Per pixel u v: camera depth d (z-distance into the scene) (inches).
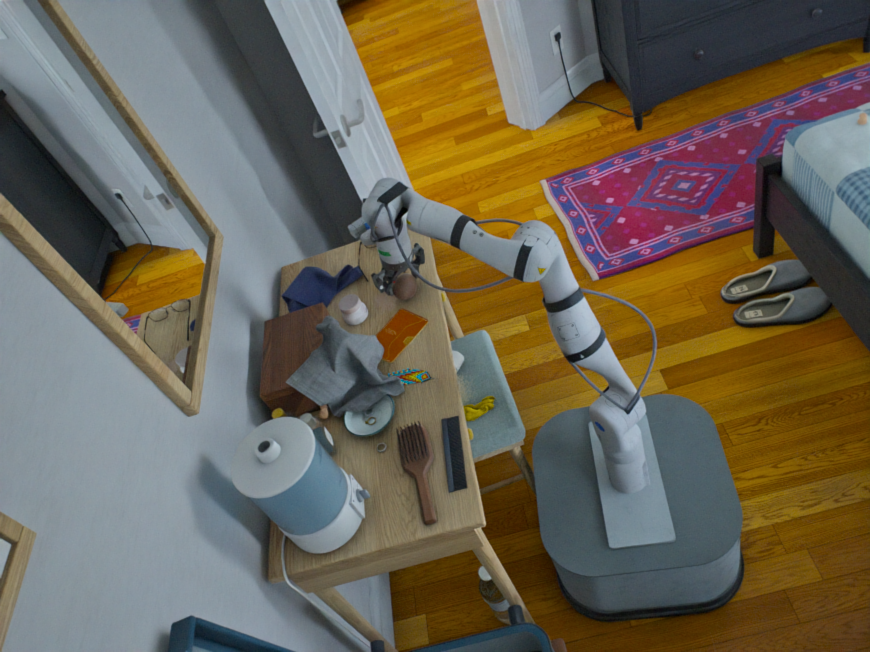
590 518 65.58
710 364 86.18
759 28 109.97
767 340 85.94
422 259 64.36
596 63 132.17
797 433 77.10
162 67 63.41
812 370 81.49
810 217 78.11
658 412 70.68
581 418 72.97
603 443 60.72
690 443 67.44
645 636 68.41
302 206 95.53
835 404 77.95
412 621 76.48
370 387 60.49
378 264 71.36
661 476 66.15
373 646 48.78
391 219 53.59
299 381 57.77
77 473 36.46
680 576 62.12
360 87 93.82
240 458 46.93
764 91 117.48
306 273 70.94
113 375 42.08
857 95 109.51
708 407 82.45
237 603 47.91
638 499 64.95
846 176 71.50
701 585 63.72
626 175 113.84
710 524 61.85
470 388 72.40
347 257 73.70
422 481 52.18
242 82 85.97
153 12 65.28
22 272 37.04
